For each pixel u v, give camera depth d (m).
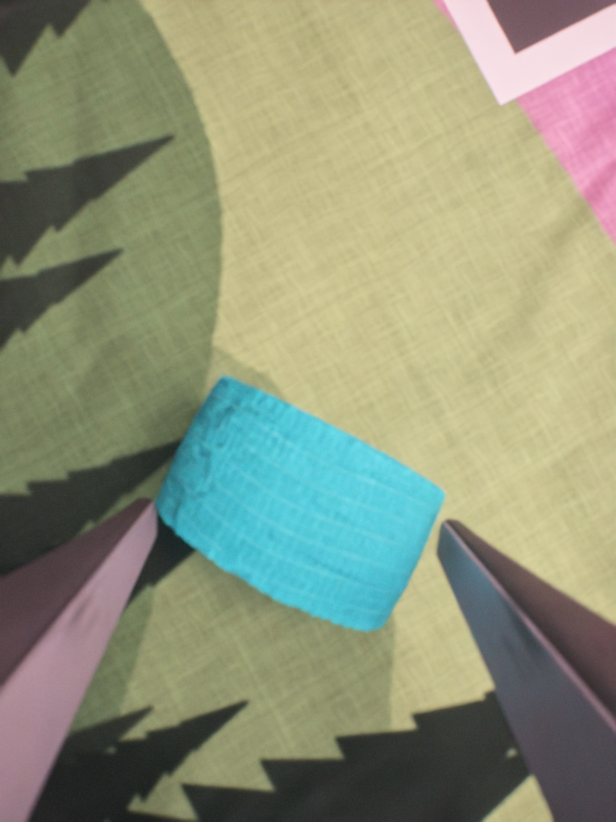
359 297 0.156
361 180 0.157
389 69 0.159
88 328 0.152
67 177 0.153
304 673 0.151
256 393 0.099
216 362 0.153
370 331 0.156
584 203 0.161
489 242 0.159
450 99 0.160
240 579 0.151
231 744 0.149
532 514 0.156
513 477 0.156
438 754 0.151
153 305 0.153
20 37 0.154
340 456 0.094
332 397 0.154
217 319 0.153
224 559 0.095
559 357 0.158
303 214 0.156
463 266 0.158
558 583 0.155
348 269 0.156
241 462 0.096
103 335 0.152
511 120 0.160
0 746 0.056
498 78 0.161
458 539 0.112
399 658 0.152
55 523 0.149
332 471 0.093
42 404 0.150
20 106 0.153
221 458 0.098
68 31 0.155
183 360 0.153
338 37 0.159
